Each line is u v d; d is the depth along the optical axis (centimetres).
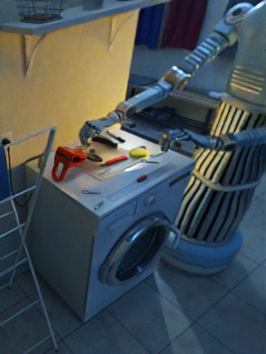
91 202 114.7
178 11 268.4
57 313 169.6
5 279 187.7
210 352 144.4
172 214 146.9
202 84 283.2
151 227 128.7
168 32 286.0
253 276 173.2
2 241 167.5
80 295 151.0
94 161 130.6
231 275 175.4
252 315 155.8
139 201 118.8
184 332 153.2
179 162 128.5
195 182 154.6
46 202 140.1
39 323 166.2
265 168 138.8
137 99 131.7
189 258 168.7
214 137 120.8
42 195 140.7
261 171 138.1
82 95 141.5
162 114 306.1
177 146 283.3
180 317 159.5
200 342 148.5
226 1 241.2
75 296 156.9
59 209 132.0
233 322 154.2
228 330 151.4
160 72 314.0
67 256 145.0
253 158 135.0
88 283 137.8
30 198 154.0
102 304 162.3
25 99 125.2
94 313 163.0
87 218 115.5
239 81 123.2
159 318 160.4
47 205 140.5
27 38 110.7
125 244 126.7
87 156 130.4
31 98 126.6
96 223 111.7
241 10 118.6
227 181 139.5
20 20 101.4
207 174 145.6
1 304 178.3
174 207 143.4
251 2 219.8
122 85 152.8
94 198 116.4
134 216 124.6
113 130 158.2
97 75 139.9
